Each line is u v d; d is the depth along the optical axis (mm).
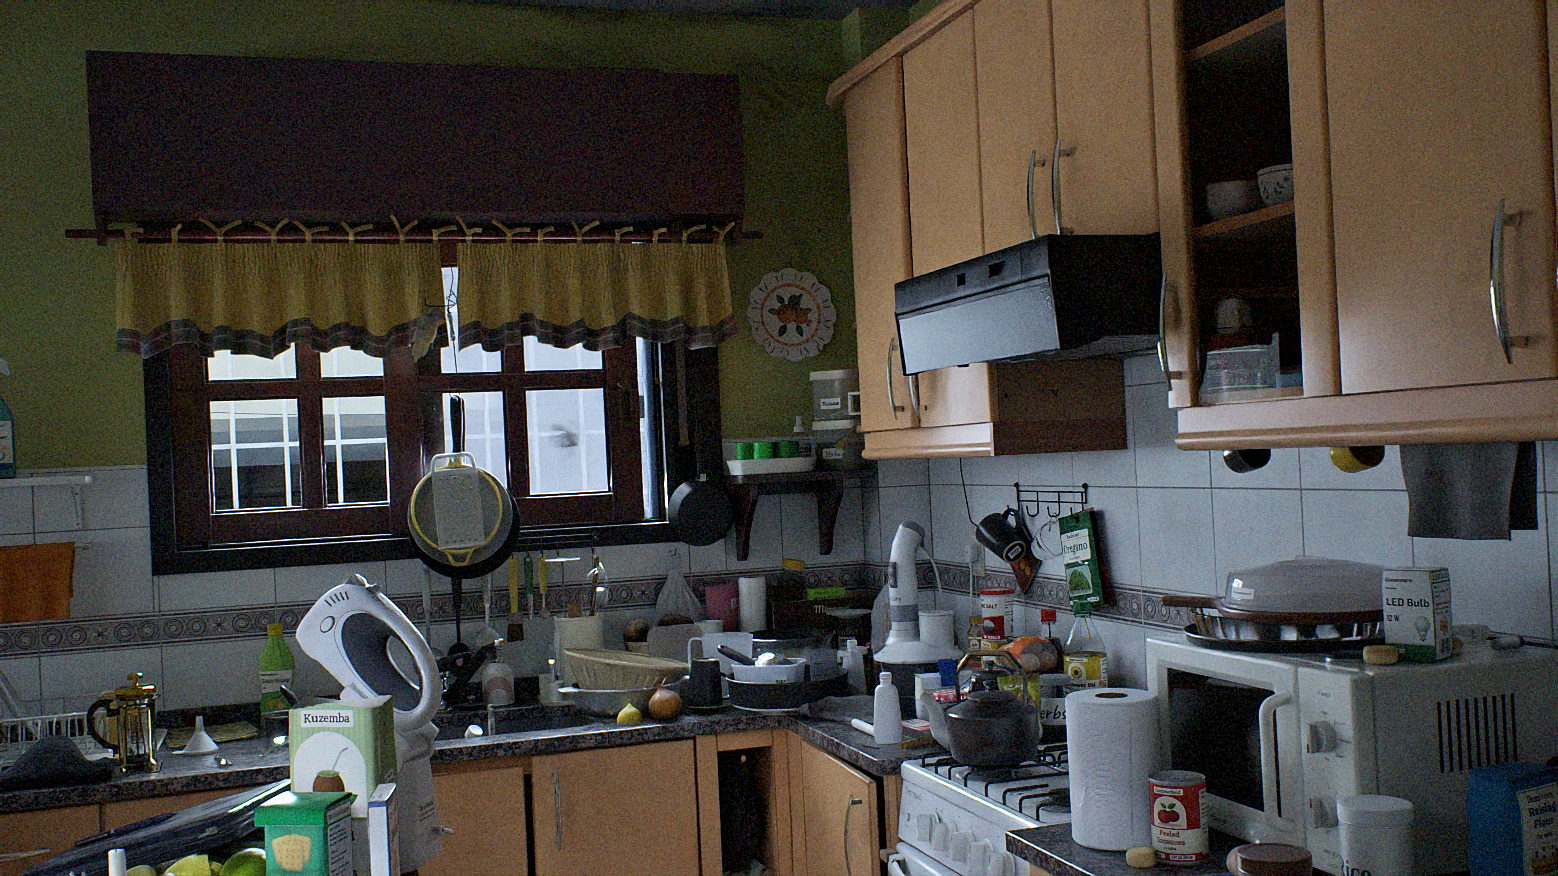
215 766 2987
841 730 3048
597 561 3649
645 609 3777
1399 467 2242
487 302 3569
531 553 3691
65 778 2861
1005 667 3161
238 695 3475
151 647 3421
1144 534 2921
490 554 3490
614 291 3662
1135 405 2931
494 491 3513
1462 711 1849
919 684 3103
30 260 3368
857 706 3165
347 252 3455
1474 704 1855
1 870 2826
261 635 3493
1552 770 1709
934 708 2680
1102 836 2064
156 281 3345
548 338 3554
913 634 3218
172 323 3326
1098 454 3074
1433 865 1831
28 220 3368
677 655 3603
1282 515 2511
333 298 3430
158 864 2086
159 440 3423
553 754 3152
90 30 3417
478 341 3505
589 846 3171
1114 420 2957
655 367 3853
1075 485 3170
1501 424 1672
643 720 3274
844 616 3673
